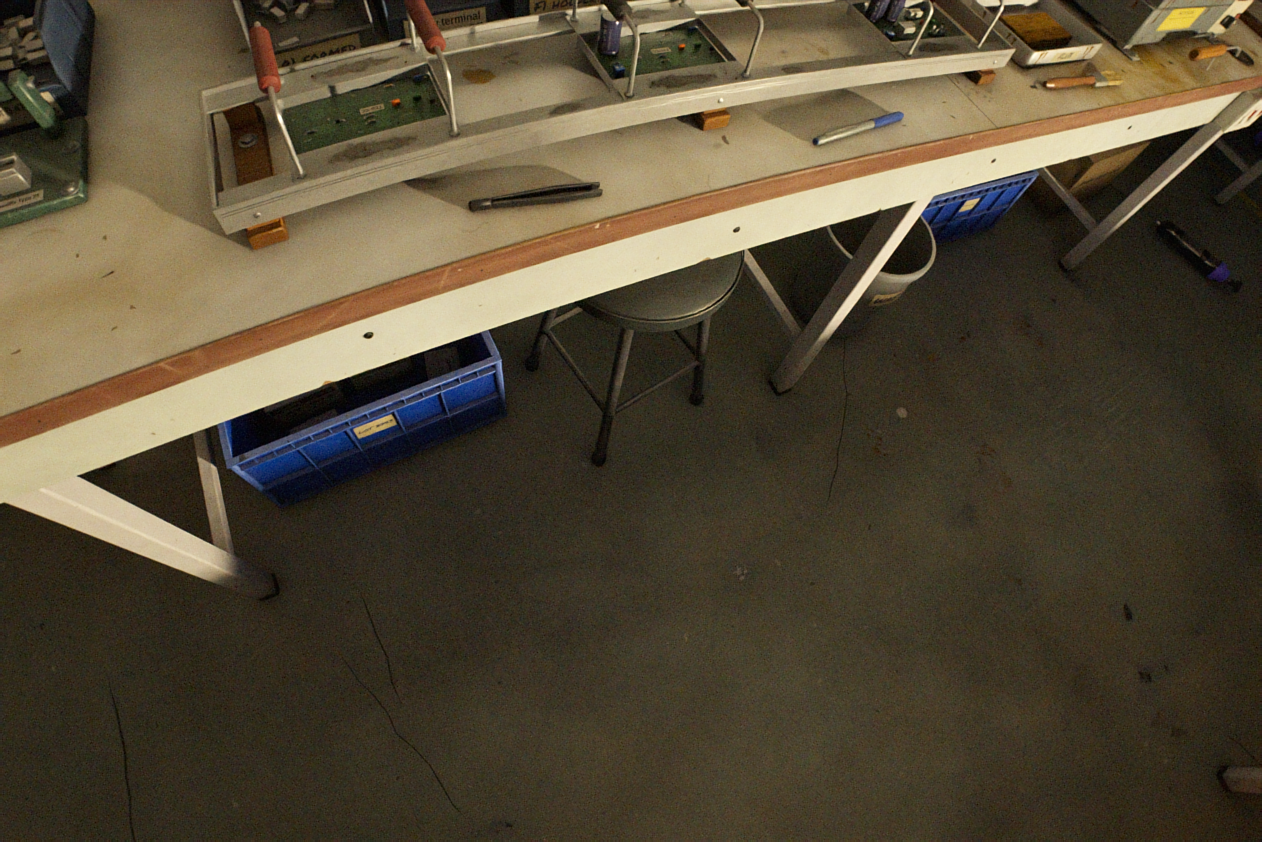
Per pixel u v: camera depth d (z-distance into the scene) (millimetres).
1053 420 1491
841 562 1257
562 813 993
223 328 450
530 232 525
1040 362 1572
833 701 1129
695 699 1106
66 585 1033
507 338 1395
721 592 1202
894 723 1121
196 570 842
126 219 485
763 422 1380
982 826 1045
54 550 1057
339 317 488
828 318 1140
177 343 440
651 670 1121
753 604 1198
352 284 481
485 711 1054
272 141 542
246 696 1004
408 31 600
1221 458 1519
